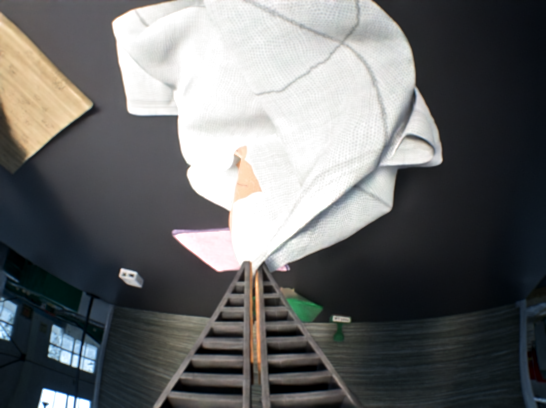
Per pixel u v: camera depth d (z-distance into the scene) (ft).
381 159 0.641
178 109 0.947
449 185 1.086
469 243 1.444
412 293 2.205
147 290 3.352
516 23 0.497
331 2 0.496
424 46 0.653
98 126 1.075
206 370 0.404
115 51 0.780
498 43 0.562
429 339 2.765
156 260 2.321
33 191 1.669
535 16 0.473
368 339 3.089
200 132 0.840
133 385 4.138
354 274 1.977
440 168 1.018
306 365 0.408
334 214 0.745
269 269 0.645
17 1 0.595
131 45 0.664
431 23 0.592
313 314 2.350
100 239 2.158
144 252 2.210
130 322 4.842
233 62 0.667
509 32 0.522
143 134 1.091
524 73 0.599
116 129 1.082
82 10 0.643
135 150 1.179
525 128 0.756
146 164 1.252
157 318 4.607
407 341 2.874
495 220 1.229
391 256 1.679
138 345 4.508
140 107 0.916
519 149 0.840
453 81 0.715
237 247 0.689
